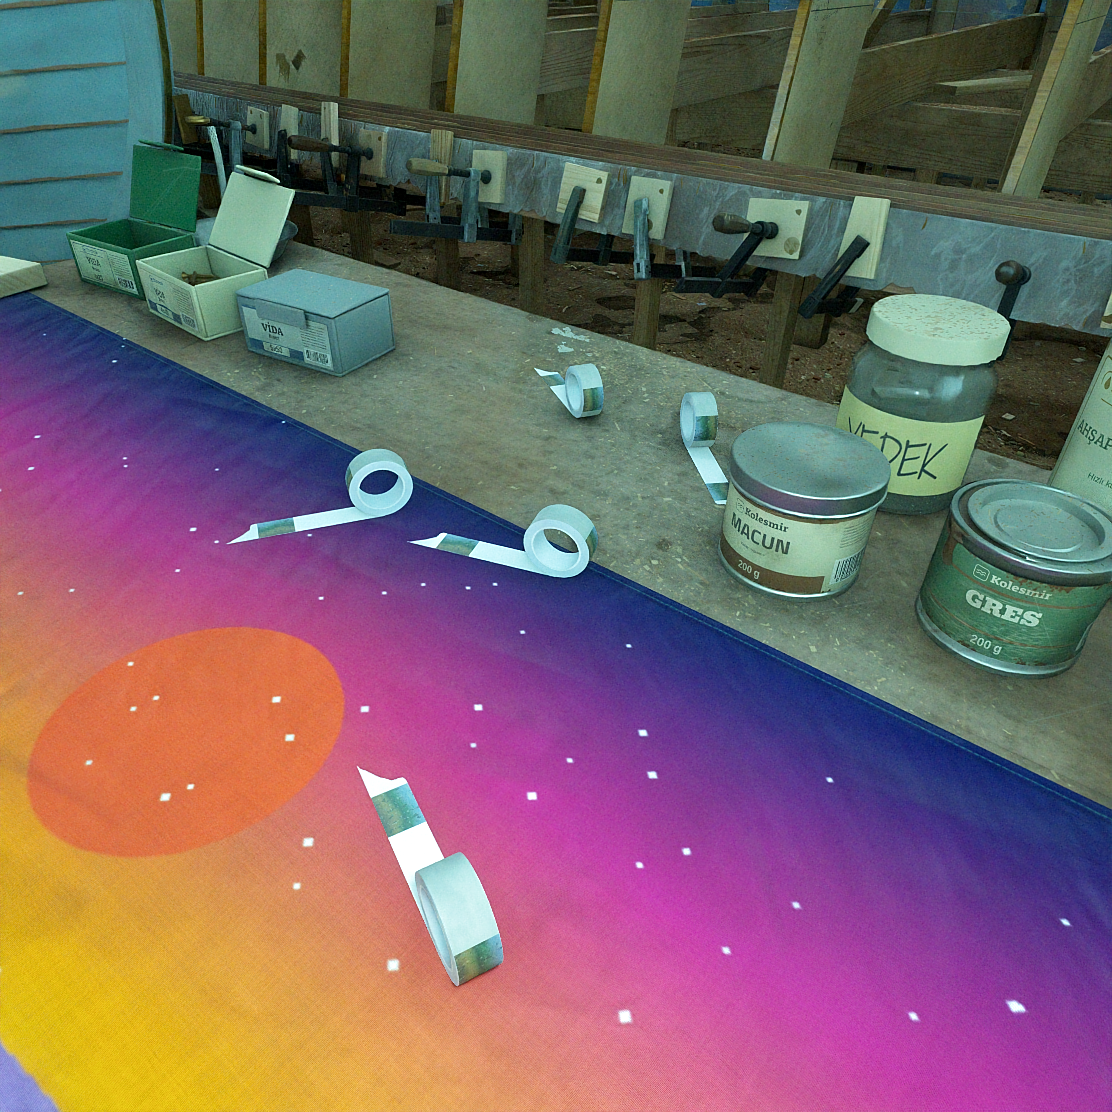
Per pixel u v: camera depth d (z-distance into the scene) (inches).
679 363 25.92
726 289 58.57
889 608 16.29
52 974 10.25
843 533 15.53
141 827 11.98
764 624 15.85
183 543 17.69
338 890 11.22
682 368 25.61
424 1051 9.59
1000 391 94.54
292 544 17.72
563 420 22.65
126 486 19.52
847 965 10.48
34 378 24.31
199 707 13.88
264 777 12.73
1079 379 97.55
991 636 14.54
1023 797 12.62
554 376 24.97
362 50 85.25
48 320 28.07
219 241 29.02
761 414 23.11
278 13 93.47
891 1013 10.01
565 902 11.12
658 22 70.19
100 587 16.44
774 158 59.94
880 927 10.90
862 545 16.18
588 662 14.89
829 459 16.07
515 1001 10.06
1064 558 13.53
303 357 25.04
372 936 10.70
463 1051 9.60
